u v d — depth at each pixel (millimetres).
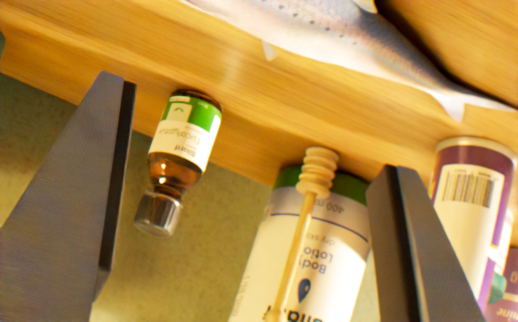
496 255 424
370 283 625
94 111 112
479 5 350
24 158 614
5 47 569
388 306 105
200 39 466
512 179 444
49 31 525
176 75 514
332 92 463
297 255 503
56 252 91
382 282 109
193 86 518
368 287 624
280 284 498
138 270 599
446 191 440
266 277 524
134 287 594
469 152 444
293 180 554
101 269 94
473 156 441
